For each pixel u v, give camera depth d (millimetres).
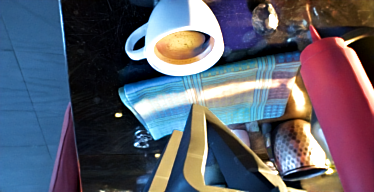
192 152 121
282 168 515
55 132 2127
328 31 332
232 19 297
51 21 1208
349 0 293
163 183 171
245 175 135
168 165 180
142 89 359
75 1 254
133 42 265
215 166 770
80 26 281
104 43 305
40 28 1234
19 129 2020
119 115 452
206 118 168
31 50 1345
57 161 969
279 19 305
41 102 1746
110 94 395
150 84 357
